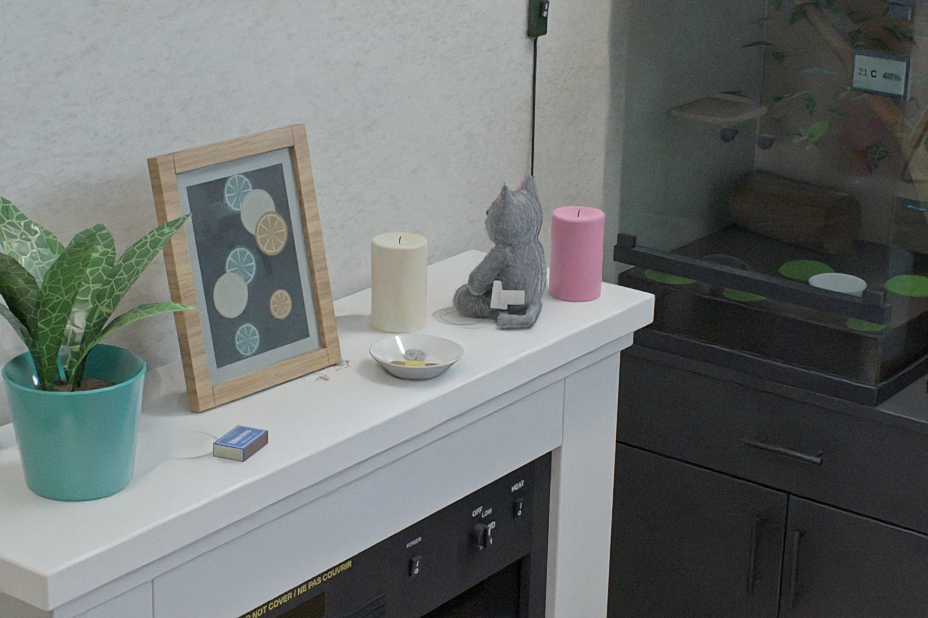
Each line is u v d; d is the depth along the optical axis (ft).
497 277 7.948
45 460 6.239
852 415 9.257
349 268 8.348
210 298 7.056
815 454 9.364
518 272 7.921
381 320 7.870
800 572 9.653
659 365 9.860
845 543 9.454
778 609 9.801
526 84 9.115
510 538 8.172
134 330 7.382
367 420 7.002
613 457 8.623
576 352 7.988
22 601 6.091
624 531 10.256
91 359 6.523
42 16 6.694
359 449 6.941
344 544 7.159
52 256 6.468
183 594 6.497
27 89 6.710
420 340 7.606
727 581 9.935
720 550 9.913
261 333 7.241
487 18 8.757
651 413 9.964
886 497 9.257
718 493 9.833
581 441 8.370
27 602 5.911
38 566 5.869
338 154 8.125
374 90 8.224
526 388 7.846
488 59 8.831
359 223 8.337
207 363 7.024
